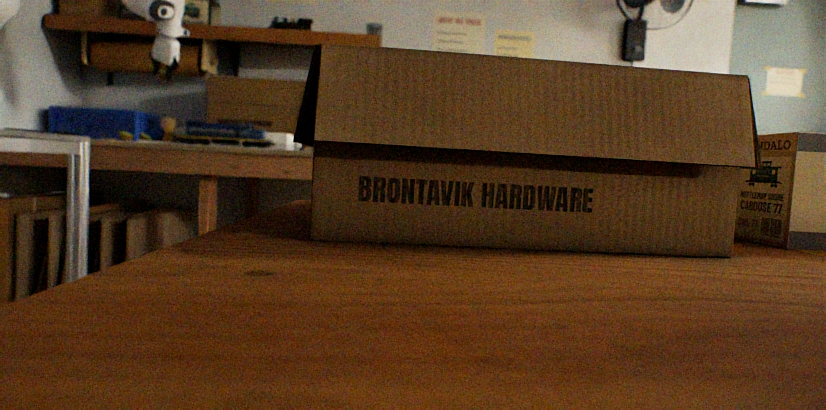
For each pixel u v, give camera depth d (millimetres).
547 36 2653
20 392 133
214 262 306
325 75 391
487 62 404
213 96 2324
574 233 422
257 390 141
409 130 389
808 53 2967
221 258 319
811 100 2984
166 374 148
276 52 2608
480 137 393
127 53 2351
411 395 143
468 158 412
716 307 262
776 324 236
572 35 2657
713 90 417
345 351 174
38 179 2304
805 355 195
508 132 395
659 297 278
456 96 397
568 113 402
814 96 2983
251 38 2303
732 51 2950
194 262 303
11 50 2112
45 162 1824
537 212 419
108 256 2000
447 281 290
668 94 413
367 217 409
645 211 426
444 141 390
